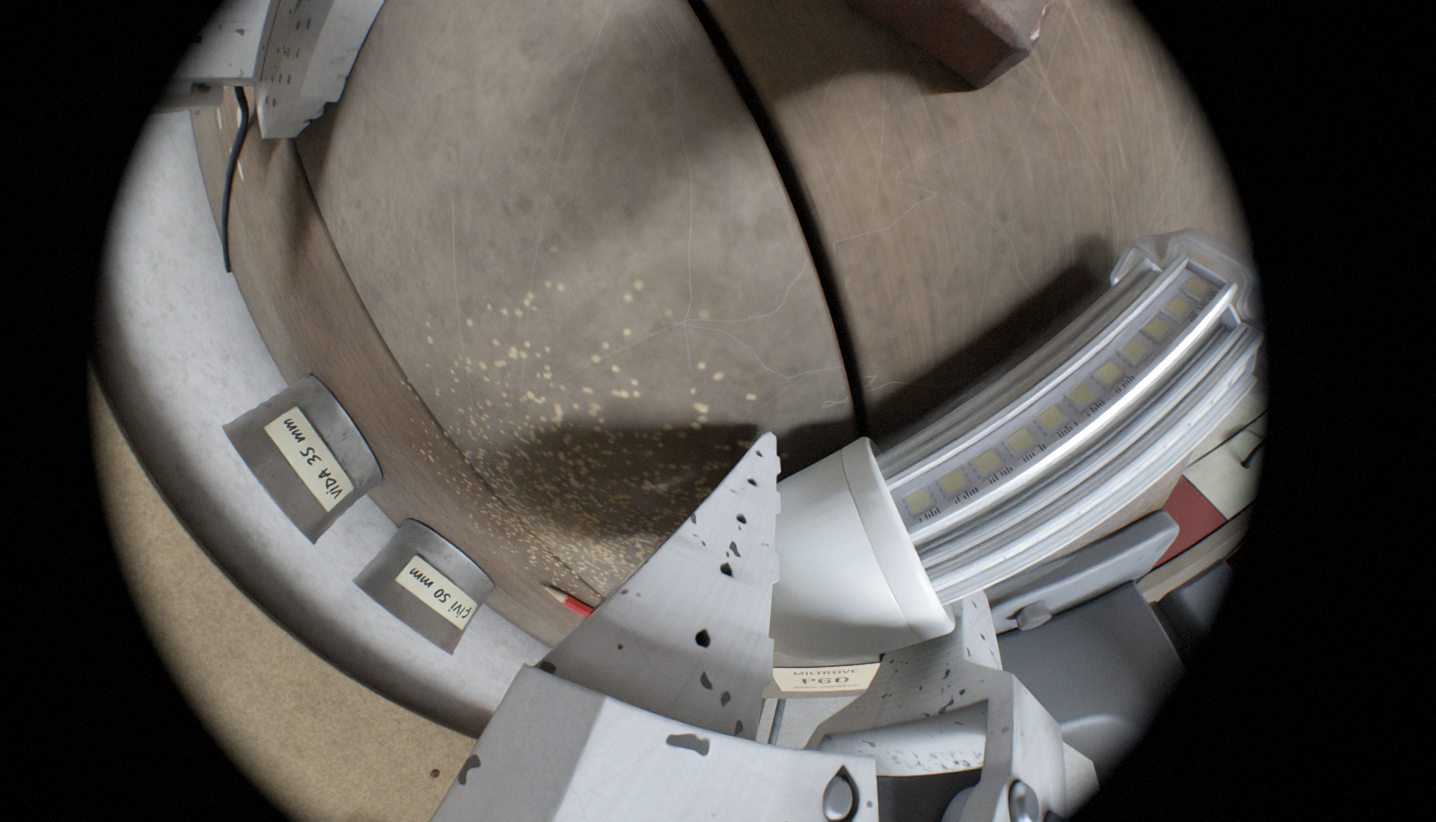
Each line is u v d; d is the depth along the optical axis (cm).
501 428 10.5
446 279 7.9
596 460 10.0
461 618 17.1
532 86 5.0
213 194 9.4
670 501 10.2
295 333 12.6
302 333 12.3
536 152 5.8
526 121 5.4
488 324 8.3
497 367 9.1
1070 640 6.3
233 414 12.9
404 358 10.2
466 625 18.0
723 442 8.4
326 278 9.4
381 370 11.0
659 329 7.3
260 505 13.3
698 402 8.0
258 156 6.9
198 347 10.5
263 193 8.0
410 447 13.5
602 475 10.3
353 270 8.7
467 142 5.9
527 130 5.6
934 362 6.0
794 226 5.6
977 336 5.5
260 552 12.0
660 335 7.3
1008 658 7.9
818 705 57.8
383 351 10.4
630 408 8.6
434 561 17.6
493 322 8.3
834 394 7.0
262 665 7.2
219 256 12.1
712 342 7.1
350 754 8.5
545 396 9.1
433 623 15.1
